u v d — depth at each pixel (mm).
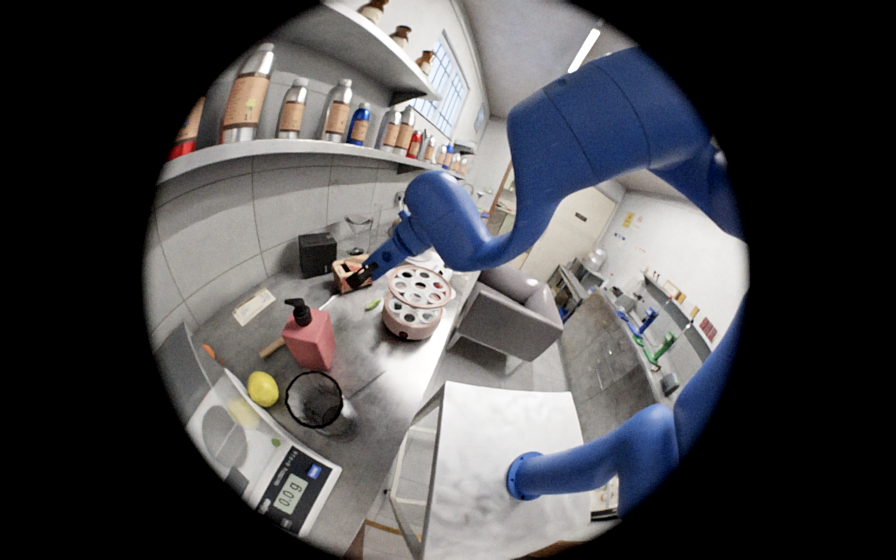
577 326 1733
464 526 97
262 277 398
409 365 399
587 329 1542
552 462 158
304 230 518
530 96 71
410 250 323
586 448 131
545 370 1574
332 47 137
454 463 216
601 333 1311
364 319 464
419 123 817
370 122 522
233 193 209
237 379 162
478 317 1188
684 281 726
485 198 2815
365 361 366
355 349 381
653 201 1270
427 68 384
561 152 74
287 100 147
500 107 1723
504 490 170
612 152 56
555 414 339
